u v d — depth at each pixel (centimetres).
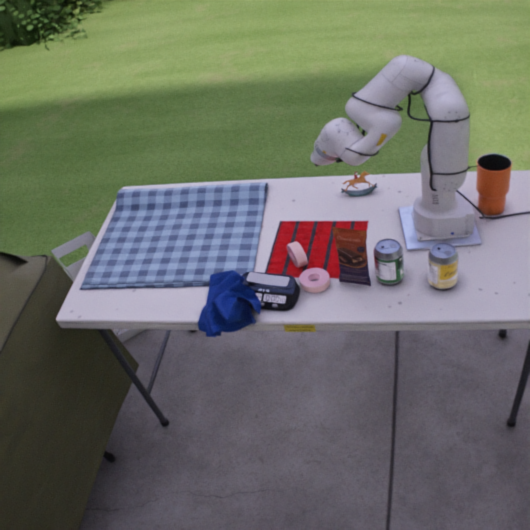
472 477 183.1
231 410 218.6
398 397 210.5
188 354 241.1
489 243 157.2
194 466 204.0
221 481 198.1
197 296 161.4
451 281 145.6
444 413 202.4
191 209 187.9
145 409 224.9
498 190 157.0
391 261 145.5
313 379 222.5
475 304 143.4
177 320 156.4
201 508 191.8
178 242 177.8
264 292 153.6
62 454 169.0
